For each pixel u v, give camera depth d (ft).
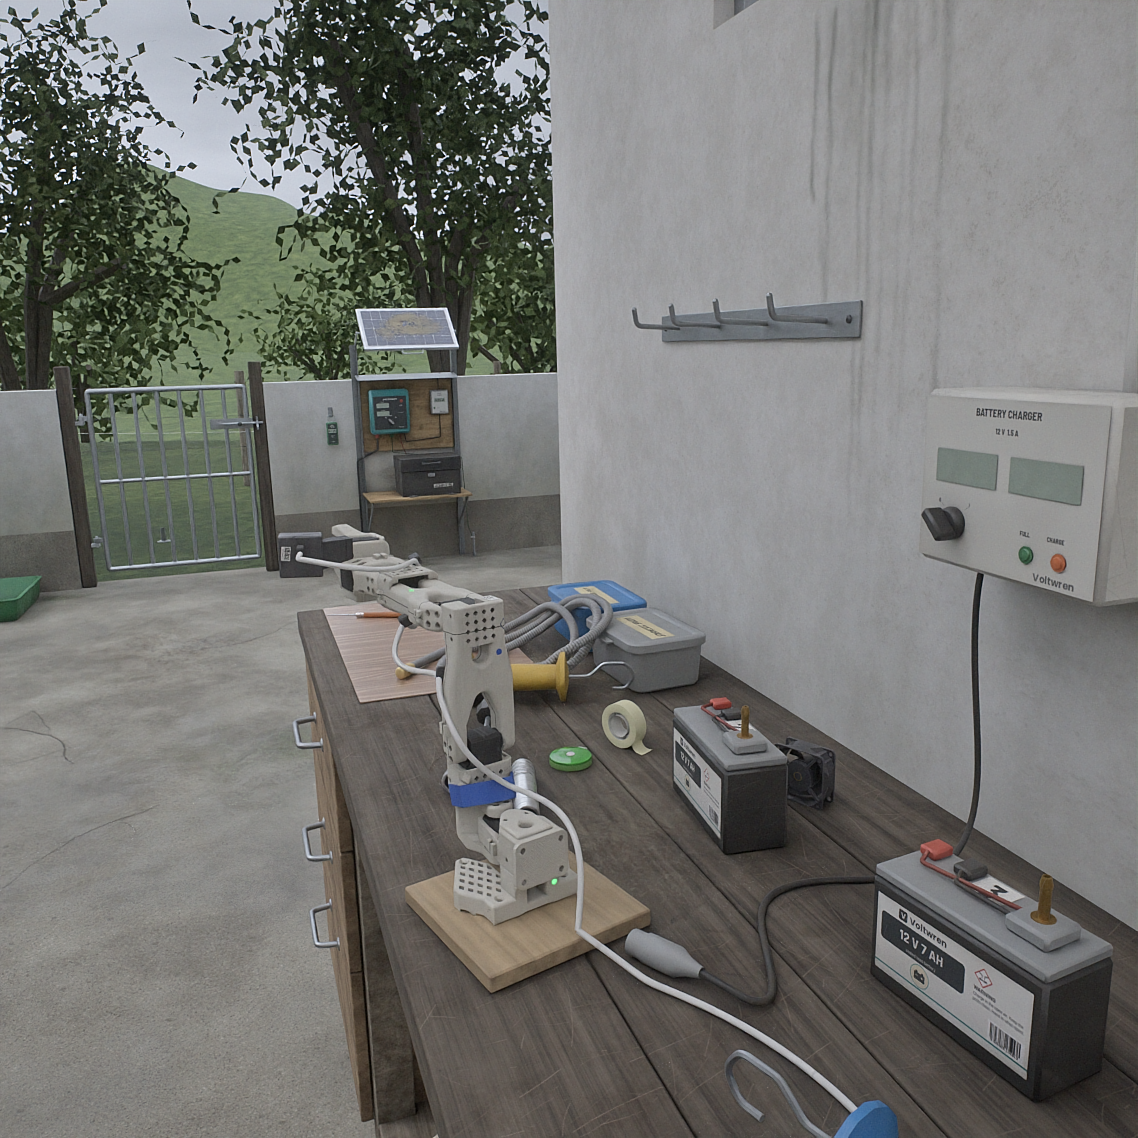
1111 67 2.471
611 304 5.745
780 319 3.636
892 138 3.278
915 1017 2.316
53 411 18.070
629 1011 2.361
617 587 5.430
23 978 7.082
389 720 4.239
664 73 4.823
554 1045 2.252
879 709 3.639
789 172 3.873
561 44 6.128
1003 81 2.806
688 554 5.069
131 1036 6.454
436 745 3.961
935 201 3.112
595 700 4.418
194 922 7.727
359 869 4.647
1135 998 2.364
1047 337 2.741
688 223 4.728
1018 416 2.480
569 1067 2.183
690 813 3.341
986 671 3.090
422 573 3.102
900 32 3.194
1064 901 2.773
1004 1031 2.090
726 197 4.360
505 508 21.290
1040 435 2.418
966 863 2.346
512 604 6.083
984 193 2.913
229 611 16.940
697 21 4.462
